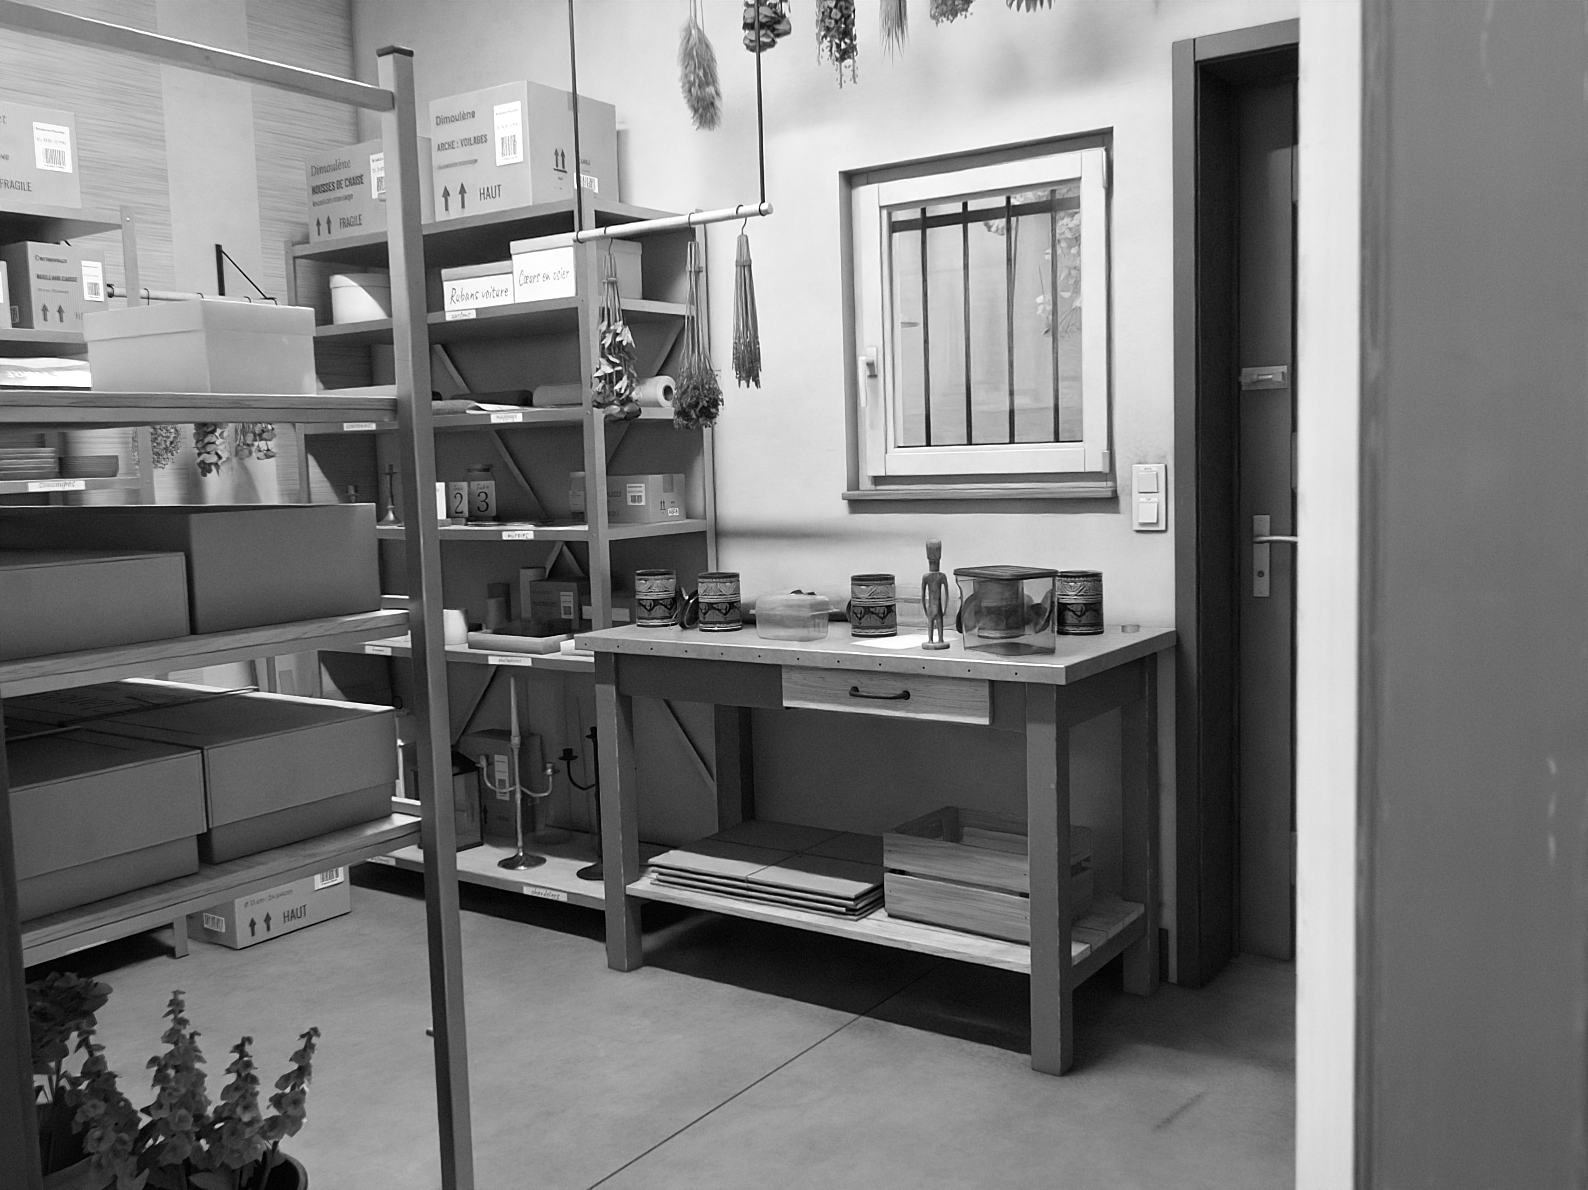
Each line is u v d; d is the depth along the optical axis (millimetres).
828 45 3371
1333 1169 534
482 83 4398
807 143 3751
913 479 3737
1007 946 3043
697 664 3366
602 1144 2682
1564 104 333
